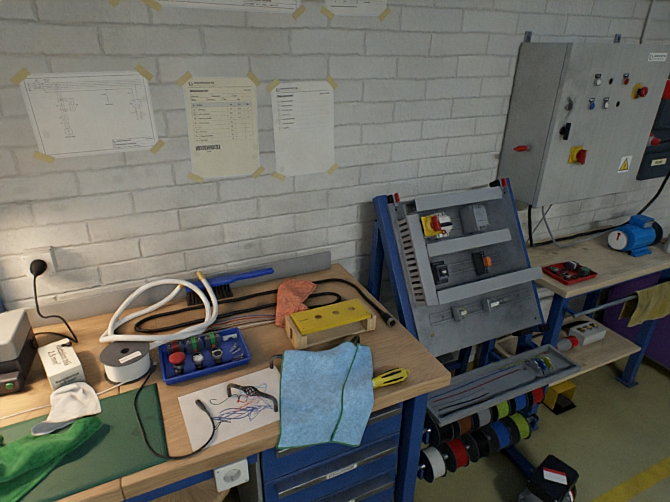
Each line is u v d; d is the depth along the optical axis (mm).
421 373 1144
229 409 1023
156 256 1423
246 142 1398
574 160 1711
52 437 934
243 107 1351
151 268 1432
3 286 1269
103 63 1157
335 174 1580
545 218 1965
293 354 1132
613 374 2471
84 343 1239
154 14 1161
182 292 1454
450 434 1508
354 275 1805
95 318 1352
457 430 1528
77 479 853
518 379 1554
